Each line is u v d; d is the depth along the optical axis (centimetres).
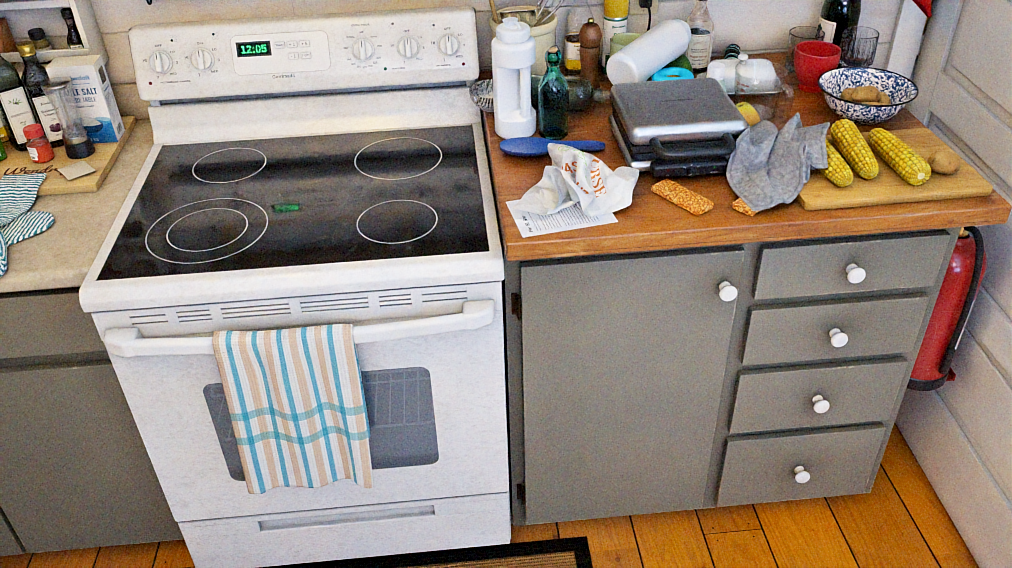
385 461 189.8
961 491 211.6
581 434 191.3
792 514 221.0
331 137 198.3
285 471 176.2
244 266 157.5
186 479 184.4
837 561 209.5
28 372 173.6
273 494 189.7
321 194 177.6
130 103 207.1
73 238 167.7
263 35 188.2
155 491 197.4
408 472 189.6
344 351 158.7
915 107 223.3
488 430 184.1
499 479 193.7
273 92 192.6
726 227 153.1
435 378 173.8
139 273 156.6
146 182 183.6
